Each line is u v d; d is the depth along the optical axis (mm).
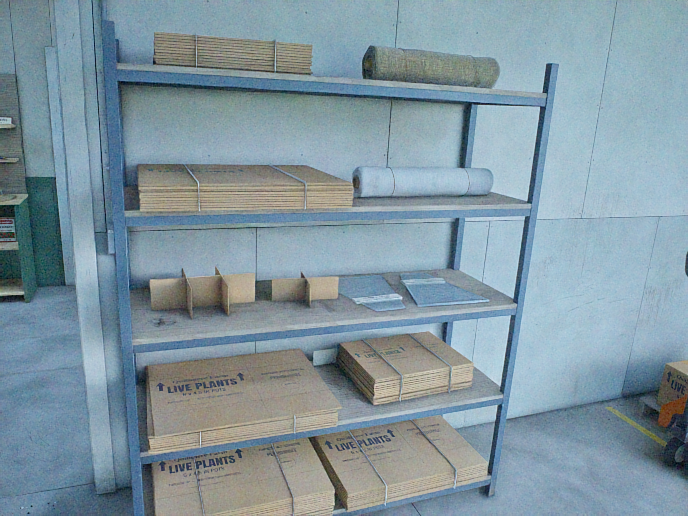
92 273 2182
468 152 2598
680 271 3426
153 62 1869
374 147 2471
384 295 2293
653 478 2753
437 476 2391
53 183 4861
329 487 2216
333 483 2402
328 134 2379
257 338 1927
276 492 2171
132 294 2183
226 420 1977
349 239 2554
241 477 2248
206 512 2043
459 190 2236
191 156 2205
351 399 2314
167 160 2177
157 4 2012
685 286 3483
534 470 2779
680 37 2913
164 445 1899
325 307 2151
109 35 1509
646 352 3525
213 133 2210
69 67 1957
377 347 2552
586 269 3134
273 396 2158
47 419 2997
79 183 2075
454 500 2535
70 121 2006
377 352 2488
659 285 3392
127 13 1986
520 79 2638
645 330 3462
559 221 2966
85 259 2158
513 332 2334
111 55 1524
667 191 3193
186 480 2211
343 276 2559
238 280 2125
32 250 4912
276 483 2223
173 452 1935
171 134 2155
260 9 2142
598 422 3252
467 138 2582
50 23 4519
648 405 3258
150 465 2485
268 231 2406
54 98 4669
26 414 3032
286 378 2306
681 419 2700
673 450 2794
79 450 2750
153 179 1731
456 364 2418
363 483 2301
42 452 2716
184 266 2318
